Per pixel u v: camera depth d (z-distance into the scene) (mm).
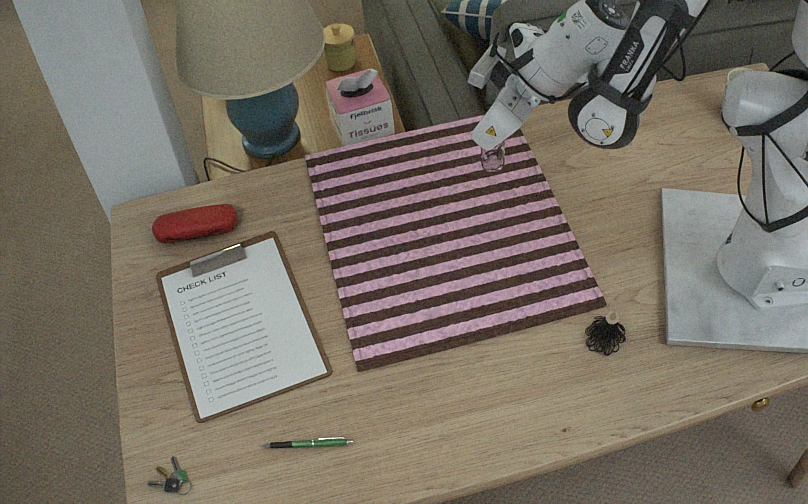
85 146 1480
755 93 1080
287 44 1545
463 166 1558
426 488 1172
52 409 2126
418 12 2098
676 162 1545
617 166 1545
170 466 1208
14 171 2731
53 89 1365
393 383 1284
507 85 1276
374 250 1444
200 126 2799
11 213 2602
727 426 2002
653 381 1259
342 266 1426
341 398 1272
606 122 1110
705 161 1544
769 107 1071
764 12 1763
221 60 1517
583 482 1940
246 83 1547
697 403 1229
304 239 1474
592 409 1236
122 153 1519
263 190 1554
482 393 1265
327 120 1886
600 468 1960
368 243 1455
